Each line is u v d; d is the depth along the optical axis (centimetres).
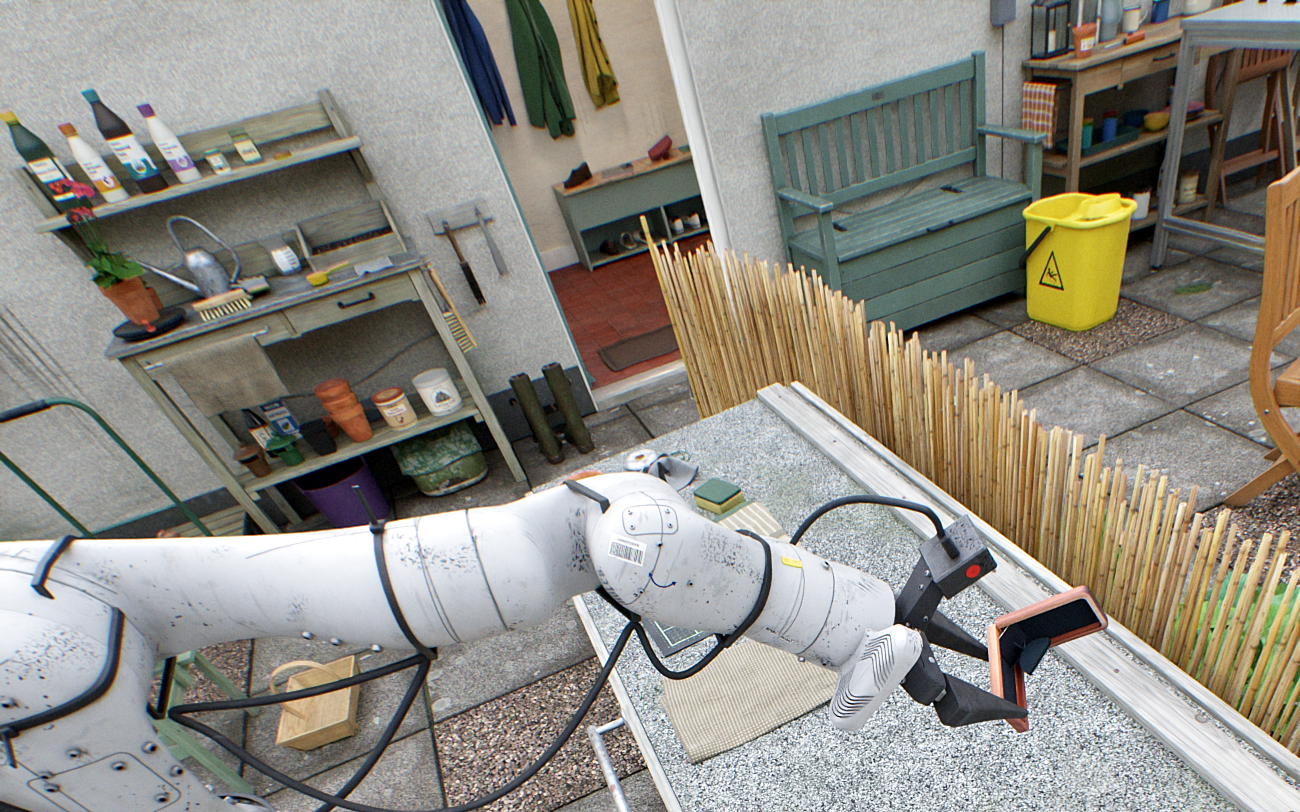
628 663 128.3
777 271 192.7
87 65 242.2
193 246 278.4
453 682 249.7
